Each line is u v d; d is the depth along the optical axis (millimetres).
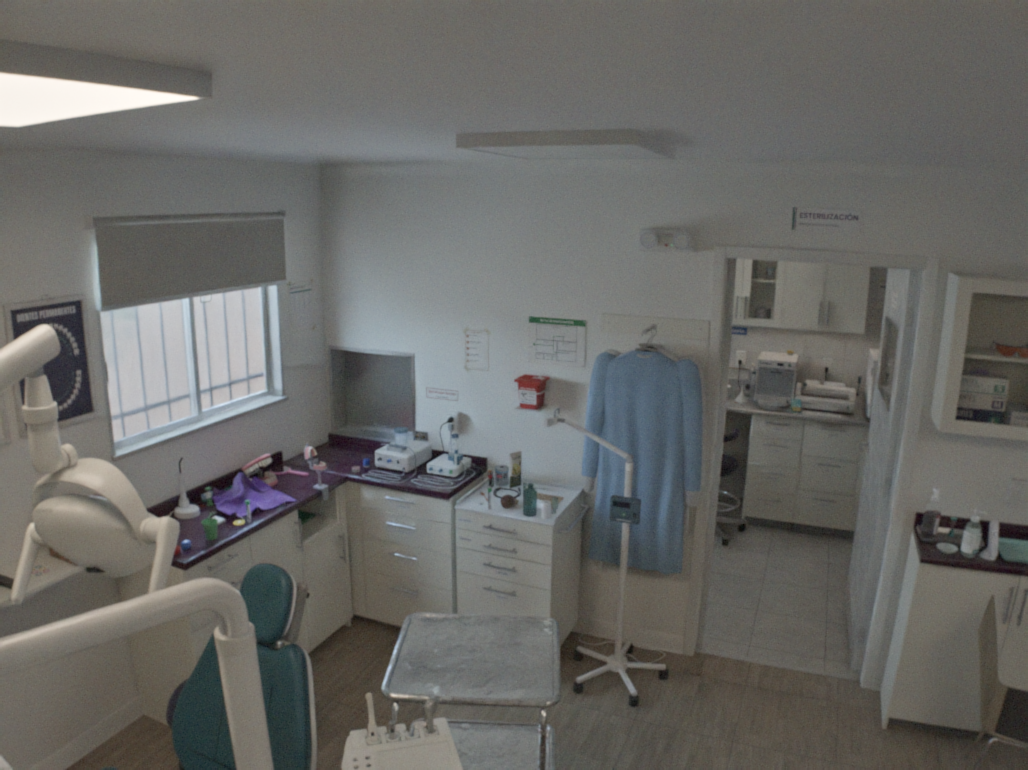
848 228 3097
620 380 3452
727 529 5364
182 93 1179
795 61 1097
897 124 1743
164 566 1160
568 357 3720
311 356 4181
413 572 3825
